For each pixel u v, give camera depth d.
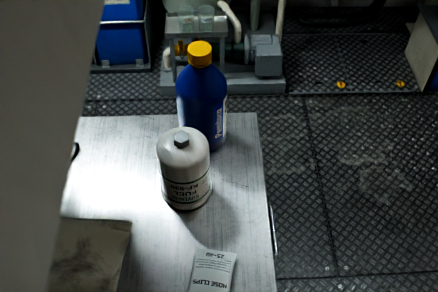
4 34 0.150
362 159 2.001
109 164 0.894
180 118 0.858
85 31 0.254
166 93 2.220
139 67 2.322
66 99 0.217
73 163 0.895
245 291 0.737
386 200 1.871
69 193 0.852
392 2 2.691
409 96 2.242
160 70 2.352
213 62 2.233
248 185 0.864
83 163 0.895
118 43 2.226
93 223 0.807
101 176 0.876
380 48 2.468
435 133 2.094
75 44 0.234
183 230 0.805
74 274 0.726
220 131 0.876
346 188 1.908
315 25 2.555
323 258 1.713
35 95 0.178
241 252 0.780
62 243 0.780
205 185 0.802
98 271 0.737
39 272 0.176
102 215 0.823
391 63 2.393
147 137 0.936
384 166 1.978
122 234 0.792
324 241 1.757
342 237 1.767
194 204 0.821
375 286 1.644
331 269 1.686
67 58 0.220
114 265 0.754
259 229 0.807
